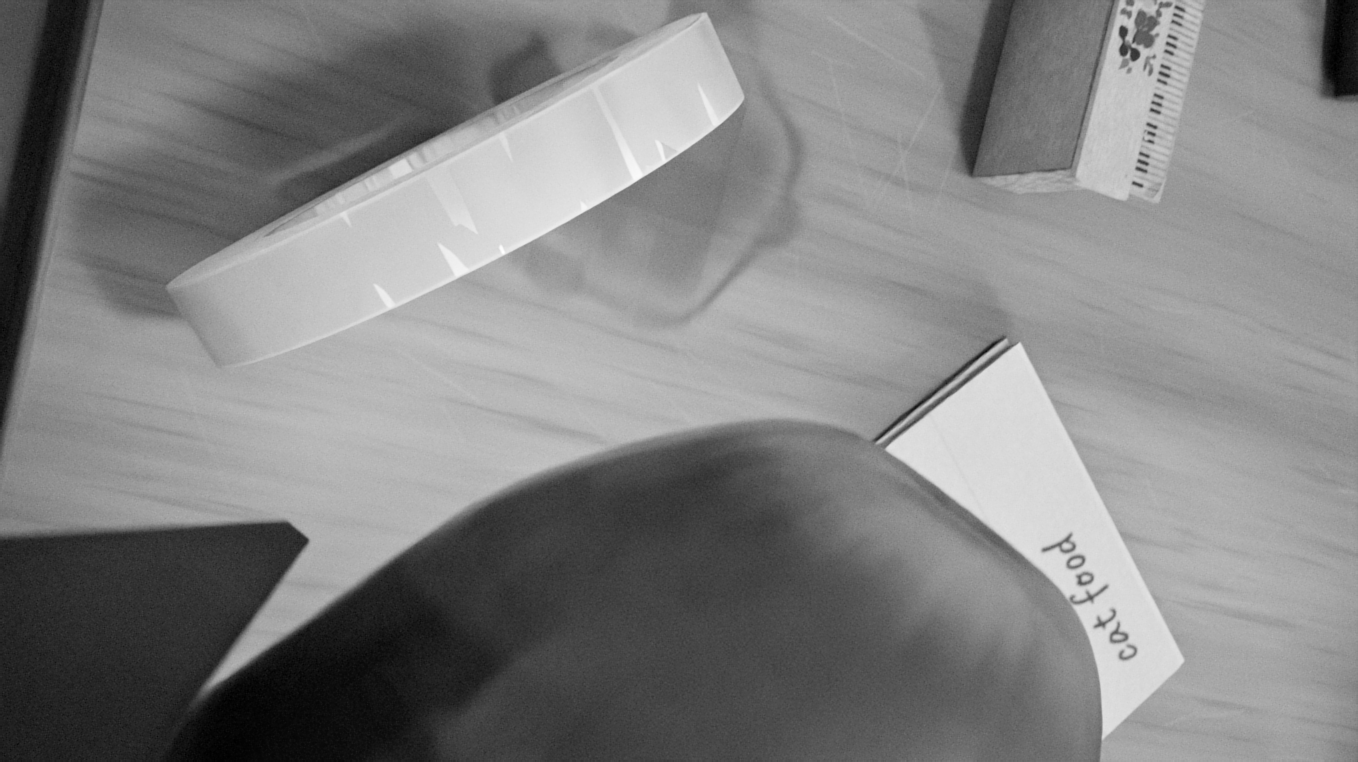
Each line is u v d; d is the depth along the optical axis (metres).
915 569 0.053
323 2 0.315
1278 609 0.462
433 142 0.307
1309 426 0.460
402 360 0.331
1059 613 0.057
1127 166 0.359
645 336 0.357
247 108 0.311
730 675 0.051
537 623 0.054
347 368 0.326
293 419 0.322
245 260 0.223
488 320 0.339
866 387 0.387
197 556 0.051
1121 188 0.359
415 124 0.327
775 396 0.375
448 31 0.328
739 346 0.369
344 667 0.058
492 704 0.052
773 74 0.365
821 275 0.377
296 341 0.227
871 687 0.051
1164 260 0.427
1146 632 0.430
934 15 0.384
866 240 0.382
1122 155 0.358
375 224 0.214
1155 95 0.369
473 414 0.340
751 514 0.055
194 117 0.306
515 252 0.339
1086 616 0.420
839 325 0.381
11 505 0.299
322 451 0.325
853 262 0.381
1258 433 0.451
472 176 0.213
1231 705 0.458
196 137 0.307
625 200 0.350
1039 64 0.376
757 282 0.369
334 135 0.319
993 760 0.052
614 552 0.055
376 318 0.327
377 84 0.322
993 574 0.055
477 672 0.054
